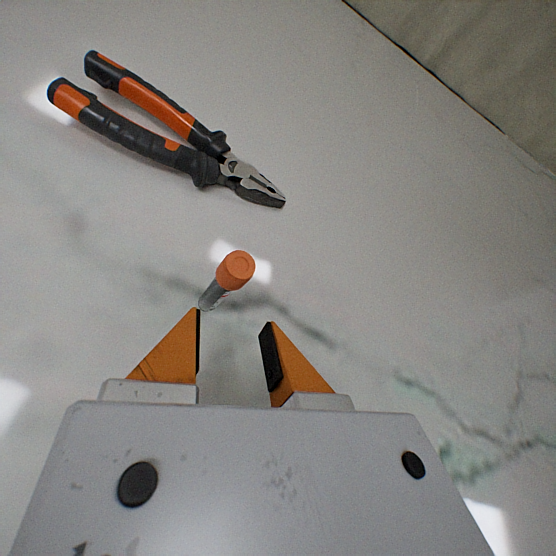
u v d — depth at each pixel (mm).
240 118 290
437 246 362
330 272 264
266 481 54
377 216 330
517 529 246
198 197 231
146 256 194
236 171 239
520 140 684
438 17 544
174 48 286
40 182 182
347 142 361
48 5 238
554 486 288
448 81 621
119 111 229
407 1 527
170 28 294
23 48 213
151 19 287
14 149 183
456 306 331
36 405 142
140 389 77
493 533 234
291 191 282
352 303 261
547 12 502
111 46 251
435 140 487
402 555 54
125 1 280
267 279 230
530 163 687
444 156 478
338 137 357
